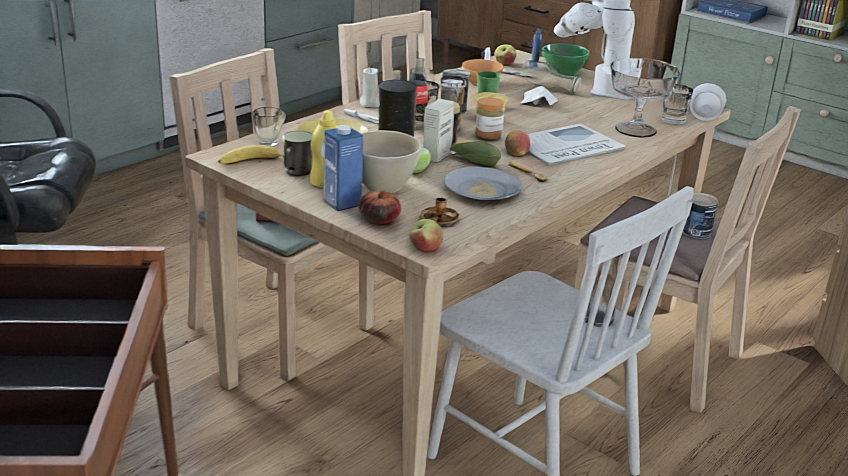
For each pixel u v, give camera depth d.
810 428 2.987
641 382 3.156
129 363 1.892
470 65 3.366
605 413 3.005
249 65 3.135
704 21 4.845
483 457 2.798
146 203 4.124
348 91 3.549
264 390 3.027
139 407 2.925
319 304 3.482
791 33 4.640
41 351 2.010
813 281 3.799
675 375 3.200
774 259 3.944
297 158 2.577
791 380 3.205
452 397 3.040
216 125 4.743
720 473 2.785
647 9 4.947
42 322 1.980
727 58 4.837
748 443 2.909
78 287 2.199
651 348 3.333
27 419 1.816
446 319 2.573
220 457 2.746
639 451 2.854
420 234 2.230
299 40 4.899
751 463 2.830
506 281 2.763
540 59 3.614
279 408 2.952
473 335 2.511
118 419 1.806
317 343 3.266
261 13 4.657
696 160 3.265
